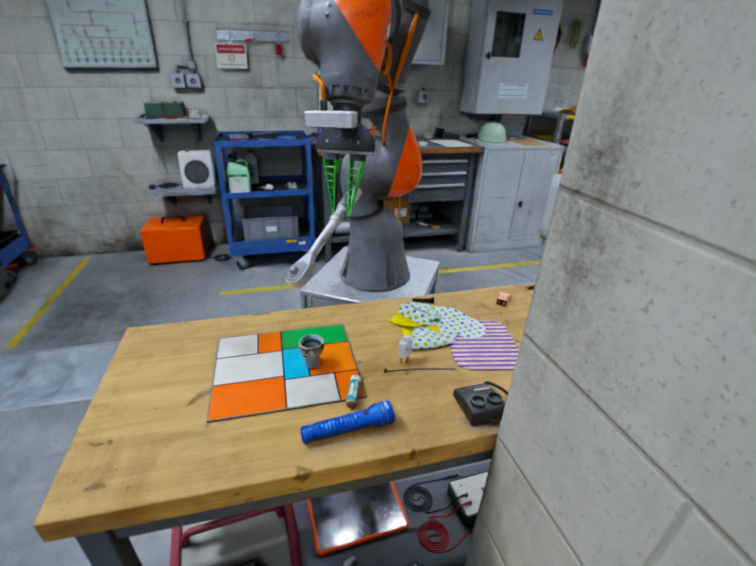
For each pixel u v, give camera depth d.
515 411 0.571
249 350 0.801
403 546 1.057
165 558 1.172
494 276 2.907
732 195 0.273
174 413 0.653
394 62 0.997
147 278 2.749
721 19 0.266
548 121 3.537
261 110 2.920
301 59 2.833
